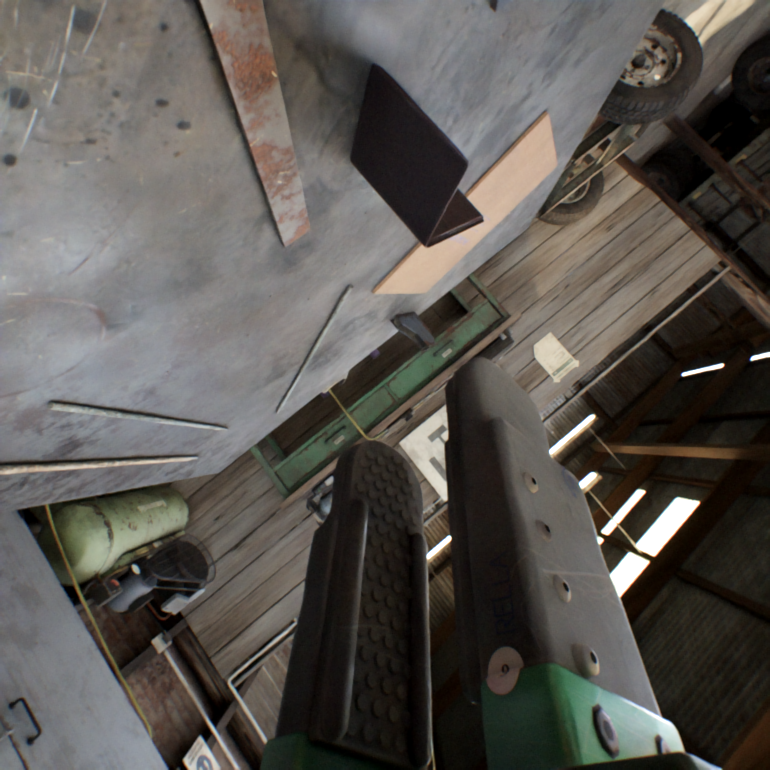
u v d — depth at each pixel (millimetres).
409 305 797
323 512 2840
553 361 3236
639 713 62
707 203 6800
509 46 333
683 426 6514
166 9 163
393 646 101
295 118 249
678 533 4591
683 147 9126
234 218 283
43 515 2333
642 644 4253
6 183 175
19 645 1531
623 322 3270
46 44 148
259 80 207
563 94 478
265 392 641
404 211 296
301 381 726
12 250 200
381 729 88
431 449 3142
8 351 247
